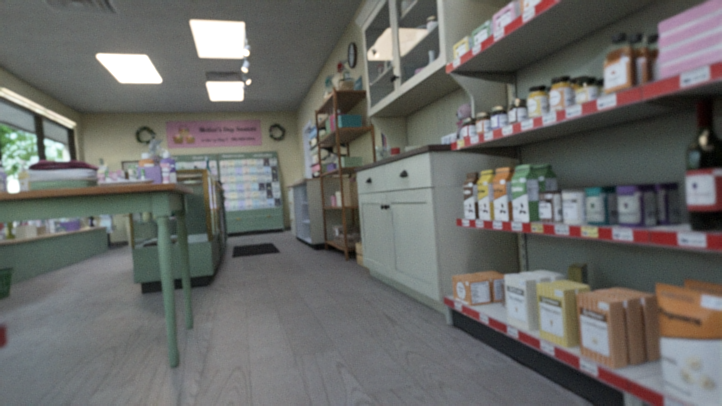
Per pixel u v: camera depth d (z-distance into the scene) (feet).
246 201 29.709
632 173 5.065
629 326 3.829
